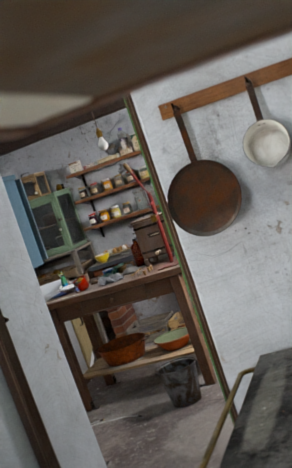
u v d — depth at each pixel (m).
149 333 6.498
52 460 2.659
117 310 6.316
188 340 4.802
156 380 5.038
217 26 0.416
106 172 6.531
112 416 4.558
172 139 2.148
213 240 2.170
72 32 0.306
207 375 4.520
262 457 1.449
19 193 3.348
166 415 4.239
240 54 2.041
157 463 3.562
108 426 4.388
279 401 1.728
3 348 2.594
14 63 0.330
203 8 0.350
